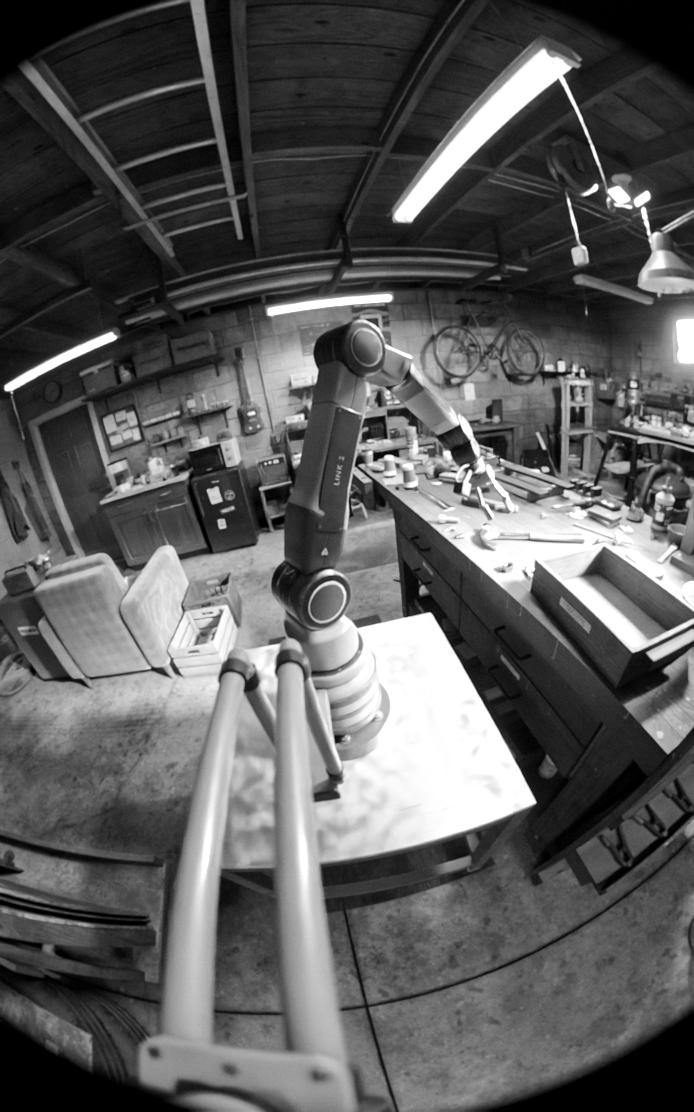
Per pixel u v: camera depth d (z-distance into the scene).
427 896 0.679
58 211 0.638
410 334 3.298
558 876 0.607
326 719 0.450
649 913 0.340
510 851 0.746
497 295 3.189
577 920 0.446
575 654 0.491
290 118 0.624
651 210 0.810
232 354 3.087
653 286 0.439
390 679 0.734
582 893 0.520
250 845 0.418
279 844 0.101
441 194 1.314
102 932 0.368
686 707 0.315
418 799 0.466
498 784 0.454
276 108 0.552
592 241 1.609
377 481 1.662
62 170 0.471
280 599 0.485
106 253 1.249
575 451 3.942
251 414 3.323
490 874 0.695
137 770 1.214
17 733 1.344
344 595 0.483
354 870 0.803
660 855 0.492
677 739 0.282
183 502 3.103
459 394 3.693
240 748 0.611
